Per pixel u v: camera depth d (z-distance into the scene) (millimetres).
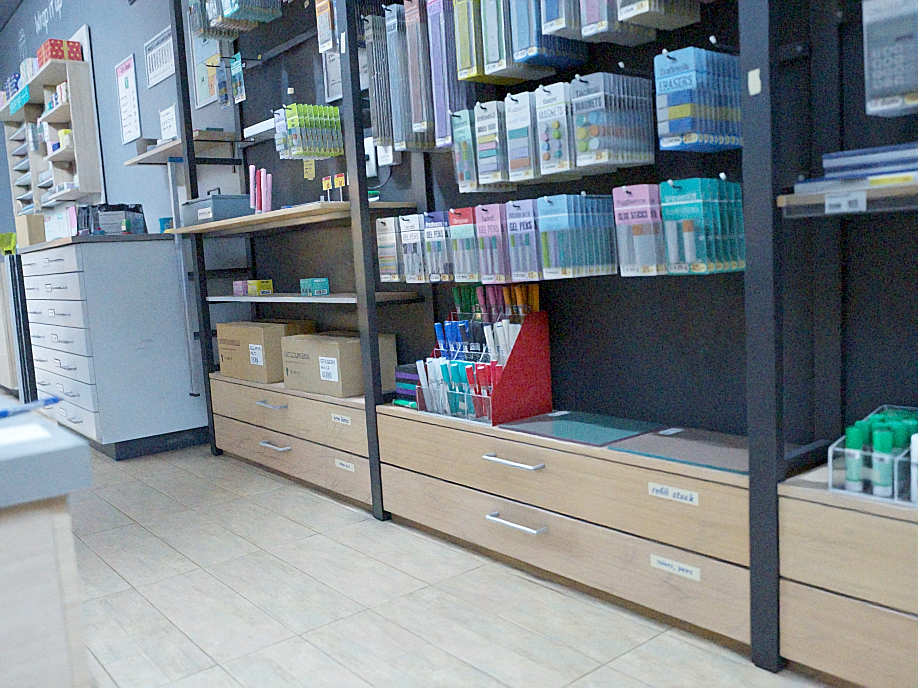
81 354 3174
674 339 1725
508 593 1752
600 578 1651
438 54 1904
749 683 1335
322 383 2473
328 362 2429
